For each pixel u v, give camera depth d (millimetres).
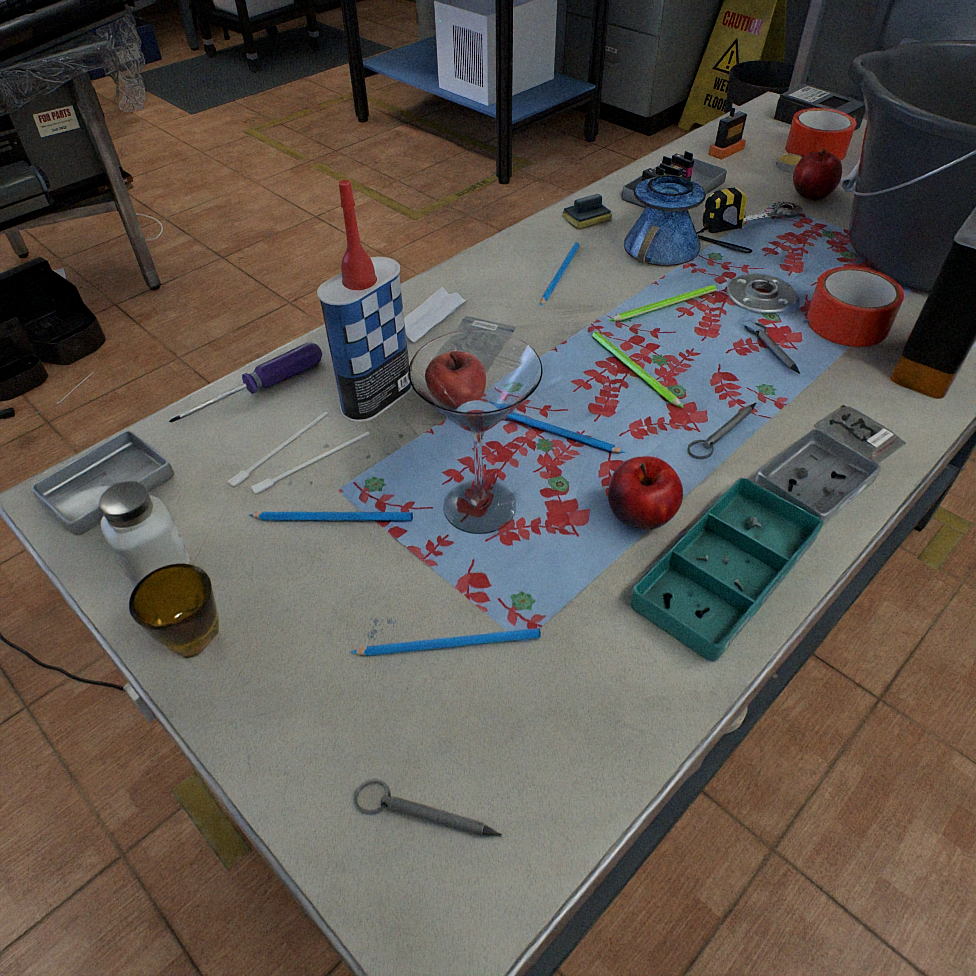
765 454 884
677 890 1311
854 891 1307
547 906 567
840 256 1170
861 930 1267
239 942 1264
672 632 715
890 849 1352
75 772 1461
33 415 2155
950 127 908
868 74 1012
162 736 1508
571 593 755
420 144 3327
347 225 788
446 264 1168
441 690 687
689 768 641
